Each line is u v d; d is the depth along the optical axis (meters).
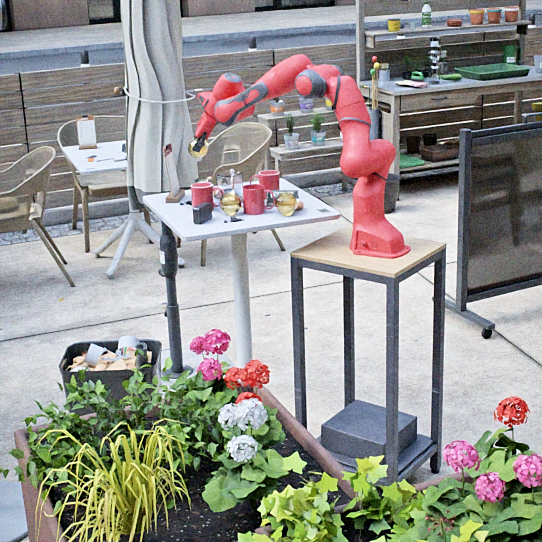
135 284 6.133
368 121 3.459
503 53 8.233
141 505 2.405
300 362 3.716
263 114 7.659
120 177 7.022
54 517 2.523
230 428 2.721
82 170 5.867
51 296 5.989
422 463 3.792
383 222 3.535
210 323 5.493
